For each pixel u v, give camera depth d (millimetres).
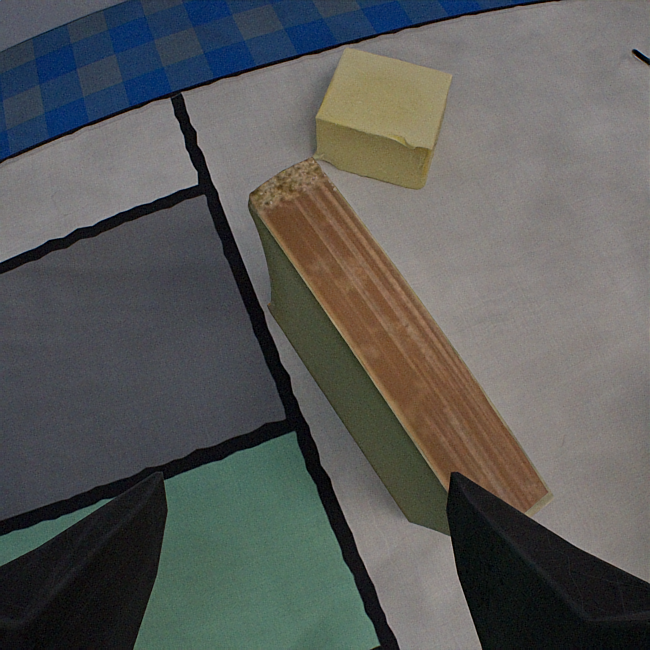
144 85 397
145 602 105
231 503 315
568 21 421
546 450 324
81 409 329
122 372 336
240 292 350
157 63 403
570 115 391
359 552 308
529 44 411
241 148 379
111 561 91
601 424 328
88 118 389
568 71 404
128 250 358
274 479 319
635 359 339
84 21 418
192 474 320
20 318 345
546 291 352
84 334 342
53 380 334
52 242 360
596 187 374
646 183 376
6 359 337
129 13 420
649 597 70
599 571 78
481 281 353
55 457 321
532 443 325
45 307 347
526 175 375
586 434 326
